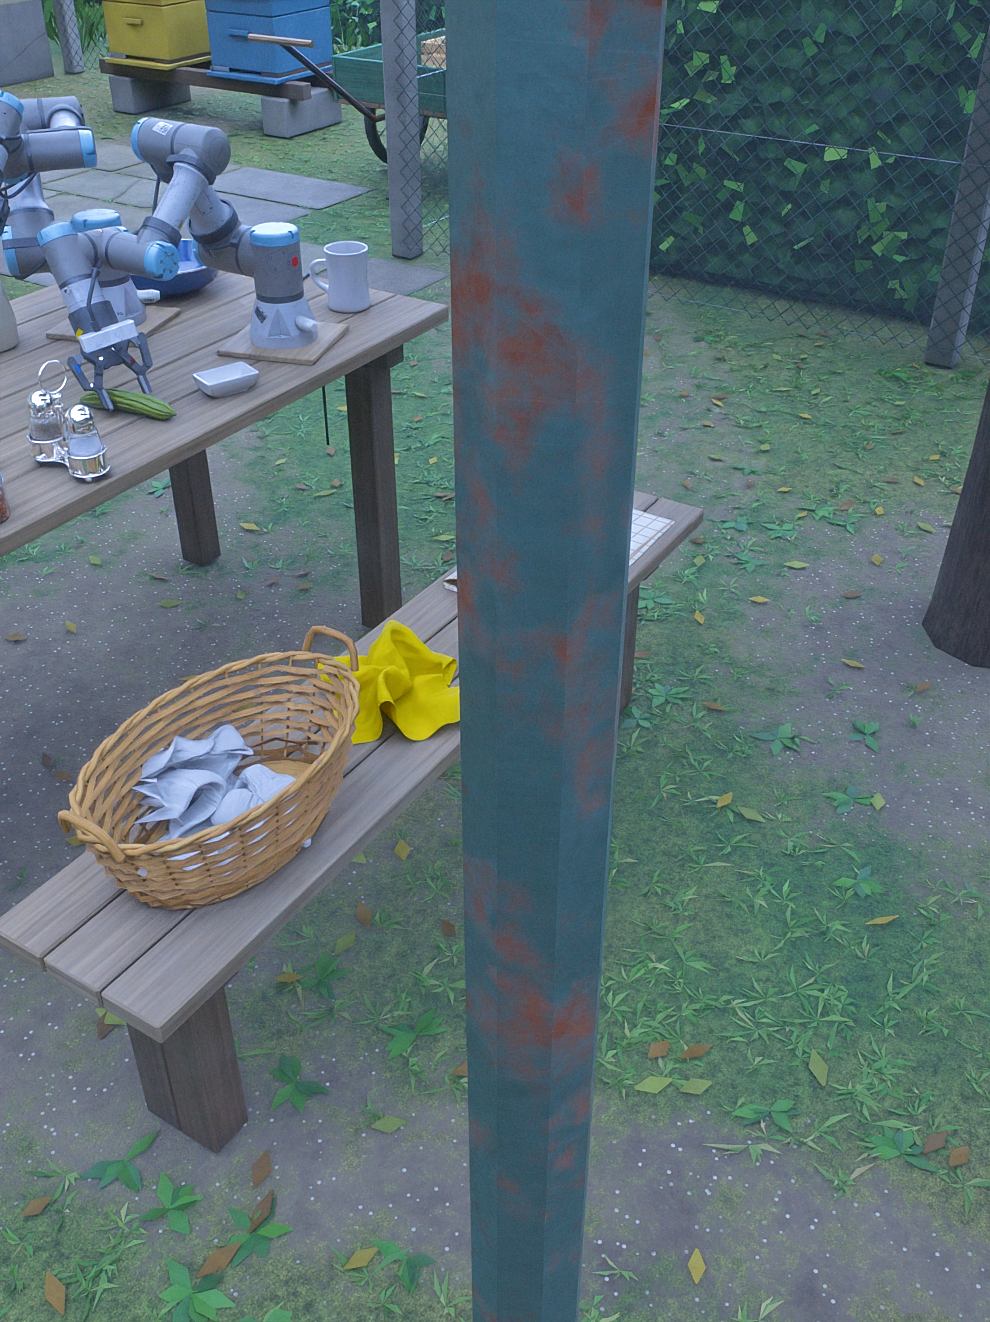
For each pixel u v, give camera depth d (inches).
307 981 82.54
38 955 61.69
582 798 14.35
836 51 169.23
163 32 280.93
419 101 221.77
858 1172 71.12
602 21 9.77
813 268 170.46
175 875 60.85
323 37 277.88
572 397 11.44
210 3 270.34
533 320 11.11
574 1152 18.28
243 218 226.10
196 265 108.55
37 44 330.60
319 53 278.35
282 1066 76.96
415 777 72.49
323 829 68.93
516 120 10.20
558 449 11.75
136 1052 71.23
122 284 96.41
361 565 113.18
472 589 13.15
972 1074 76.44
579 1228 19.56
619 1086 75.96
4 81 325.84
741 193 185.59
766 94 176.86
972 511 108.37
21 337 97.31
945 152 167.93
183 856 66.48
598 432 11.81
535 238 10.70
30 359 93.59
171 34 282.01
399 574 114.73
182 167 83.51
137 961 61.28
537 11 9.73
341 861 67.66
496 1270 19.77
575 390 11.40
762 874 90.65
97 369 83.60
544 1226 18.85
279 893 64.99
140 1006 59.03
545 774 13.97
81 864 66.78
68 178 249.72
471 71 10.29
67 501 75.13
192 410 85.85
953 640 112.73
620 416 11.87
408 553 128.12
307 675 72.09
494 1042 16.74
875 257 179.53
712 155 183.78
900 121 169.10
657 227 179.75
